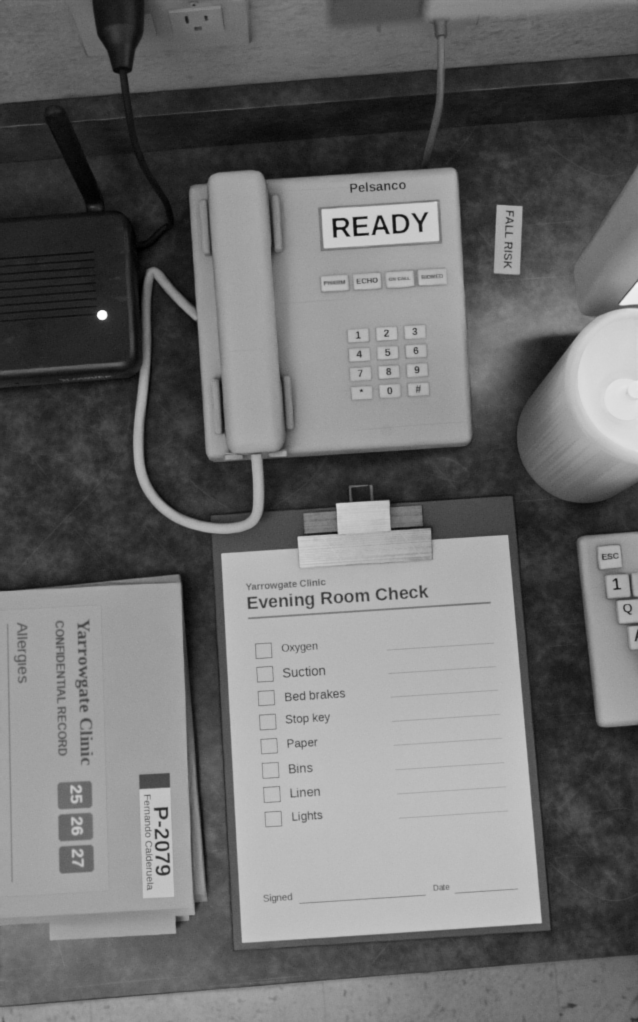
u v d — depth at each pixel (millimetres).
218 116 900
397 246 885
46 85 874
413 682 887
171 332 929
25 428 919
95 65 851
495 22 837
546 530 906
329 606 895
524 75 893
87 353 891
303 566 897
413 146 949
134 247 918
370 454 915
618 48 887
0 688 868
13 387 924
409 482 912
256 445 857
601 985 1566
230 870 870
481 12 234
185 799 857
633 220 672
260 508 877
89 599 877
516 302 931
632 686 874
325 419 891
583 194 943
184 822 855
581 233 938
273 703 885
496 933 863
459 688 886
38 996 861
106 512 910
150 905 847
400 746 880
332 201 884
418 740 881
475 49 872
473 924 863
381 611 894
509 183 944
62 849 852
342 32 834
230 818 875
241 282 849
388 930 862
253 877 868
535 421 836
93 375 899
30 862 851
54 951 865
